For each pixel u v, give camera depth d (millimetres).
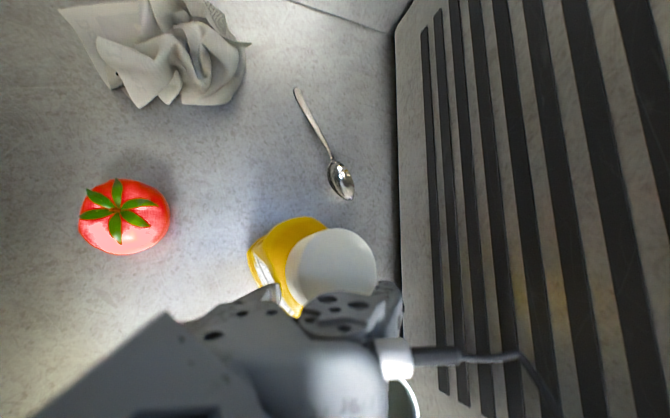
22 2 231
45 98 224
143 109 248
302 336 61
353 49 343
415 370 248
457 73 230
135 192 198
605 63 136
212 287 240
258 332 63
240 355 56
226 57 233
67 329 202
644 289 115
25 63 224
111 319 212
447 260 224
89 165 226
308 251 125
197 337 63
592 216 136
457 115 226
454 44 237
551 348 145
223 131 268
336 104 319
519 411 158
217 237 249
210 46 223
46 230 209
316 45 325
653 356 111
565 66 154
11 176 208
